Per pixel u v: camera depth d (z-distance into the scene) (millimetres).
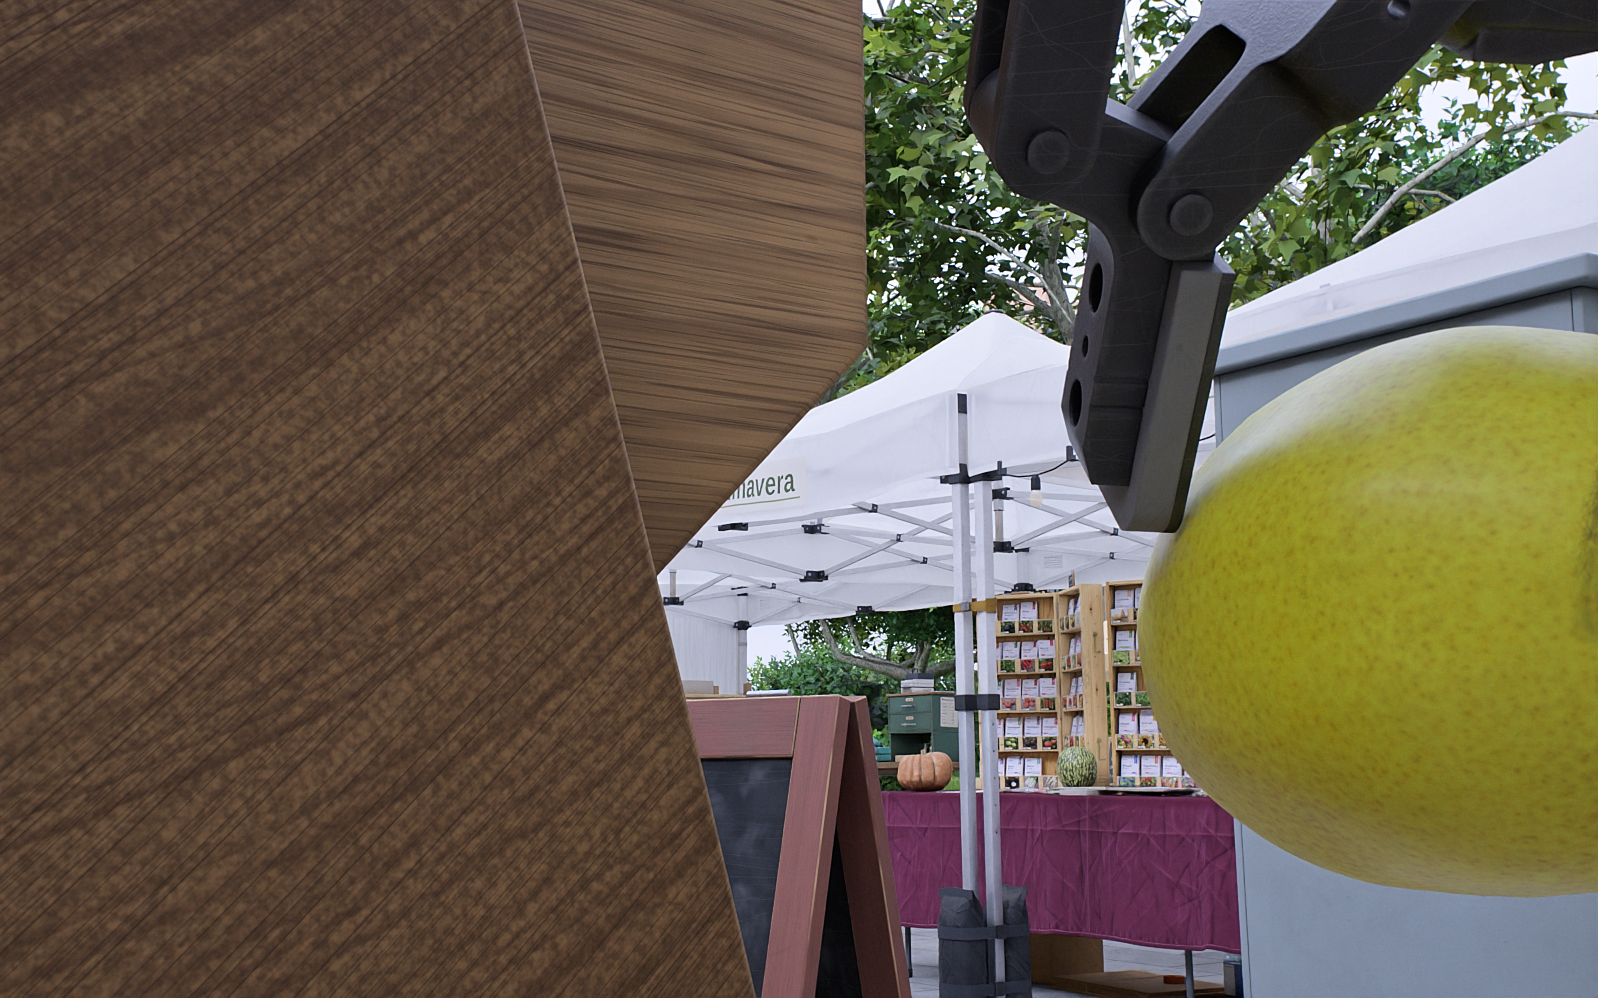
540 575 236
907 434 6294
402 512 226
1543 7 200
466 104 238
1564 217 4745
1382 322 2053
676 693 246
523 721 232
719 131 306
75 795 200
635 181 295
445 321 233
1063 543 10009
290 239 222
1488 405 199
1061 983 6736
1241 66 202
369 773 219
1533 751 192
